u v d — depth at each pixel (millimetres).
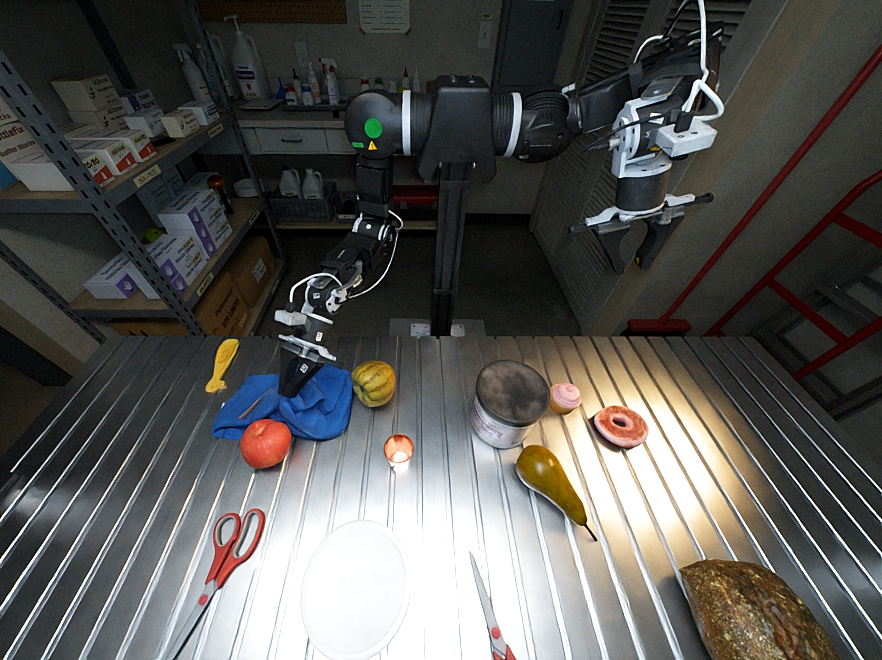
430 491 537
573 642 411
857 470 568
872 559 475
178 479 543
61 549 470
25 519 496
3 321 1035
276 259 2082
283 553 473
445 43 1792
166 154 1076
